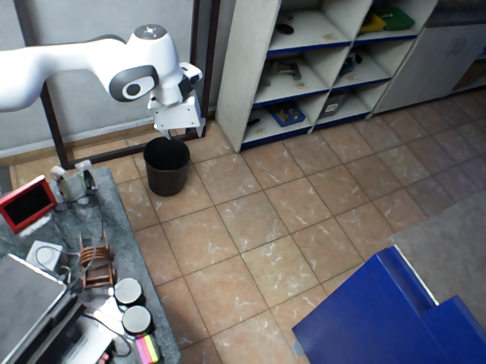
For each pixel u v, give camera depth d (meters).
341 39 2.034
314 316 1.562
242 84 2.096
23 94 0.621
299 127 2.561
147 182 2.159
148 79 0.758
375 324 1.200
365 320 1.244
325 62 2.299
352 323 1.319
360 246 2.191
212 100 2.478
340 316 1.379
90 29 1.673
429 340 0.996
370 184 2.514
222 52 2.180
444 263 1.101
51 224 1.120
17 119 1.856
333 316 1.424
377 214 2.367
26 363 0.721
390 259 1.109
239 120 2.257
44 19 1.529
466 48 2.728
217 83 2.371
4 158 1.997
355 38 2.078
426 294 1.022
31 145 2.014
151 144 2.012
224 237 2.046
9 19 1.454
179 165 2.168
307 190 2.368
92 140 2.227
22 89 0.615
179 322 1.723
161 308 1.041
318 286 1.980
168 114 0.918
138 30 0.734
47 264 0.957
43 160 2.100
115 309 1.012
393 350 1.149
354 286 1.250
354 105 2.849
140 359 0.924
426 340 1.007
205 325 1.741
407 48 2.400
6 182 1.958
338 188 2.432
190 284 1.846
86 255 0.981
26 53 0.643
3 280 0.844
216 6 1.773
